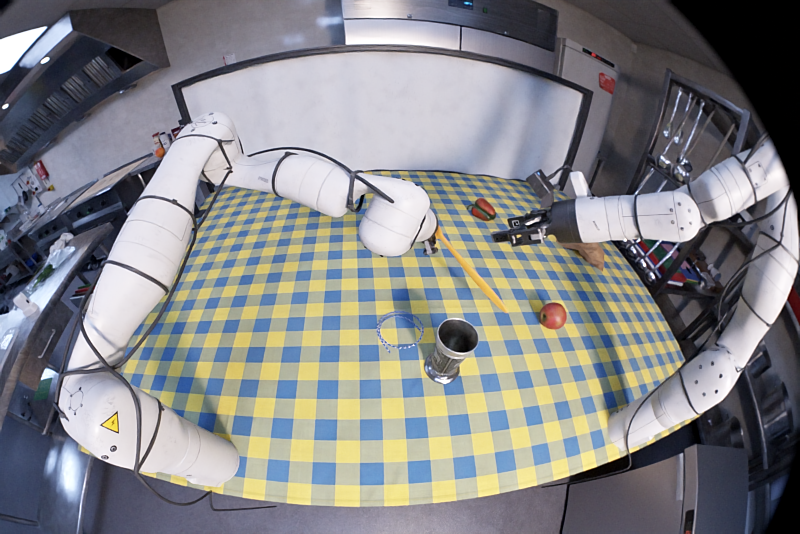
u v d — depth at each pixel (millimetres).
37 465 1077
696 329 978
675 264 612
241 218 960
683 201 125
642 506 405
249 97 829
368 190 300
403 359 554
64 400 183
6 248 2031
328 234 832
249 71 727
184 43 1187
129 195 1838
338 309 646
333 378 542
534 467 388
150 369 587
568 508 816
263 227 898
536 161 964
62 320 817
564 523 785
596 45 717
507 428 442
